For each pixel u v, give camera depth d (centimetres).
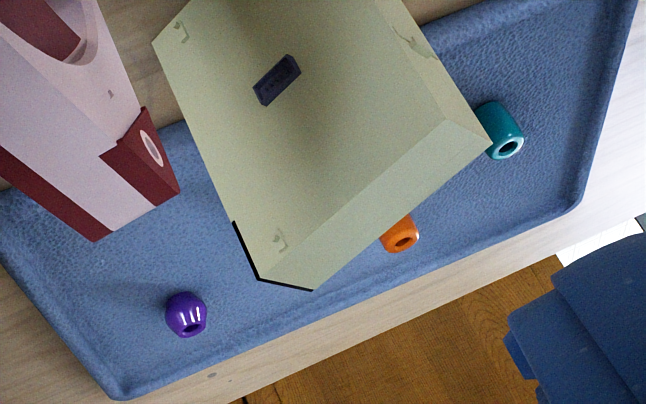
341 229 25.5
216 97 28.2
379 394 173.0
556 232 55.2
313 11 26.5
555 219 53.7
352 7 25.6
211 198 37.8
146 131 16.6
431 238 48.3
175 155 33.5
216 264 42.0
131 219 16.5
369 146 24.5
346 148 24.9
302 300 48.1
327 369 176.6
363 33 25.2
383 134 24.3
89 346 42.3
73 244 36.6
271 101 26.8
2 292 38.1
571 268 5.4
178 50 29.5
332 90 25.5
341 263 27.1
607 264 5.1
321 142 25.4
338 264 27.1
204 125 28.3
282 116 26.4
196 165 35.7
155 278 40.9
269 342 51.7
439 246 49.4
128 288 40.7
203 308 42.4
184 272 41.4
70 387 46.8
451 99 24.7
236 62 27.9
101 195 15.6
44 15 15.9
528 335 5.1
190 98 28.8
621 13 37.8
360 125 24.7
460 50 36.5
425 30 34.7
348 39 25.5
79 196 15.4
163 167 16.4
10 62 12.6
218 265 42.1
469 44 36.4
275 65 26.6
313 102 25.9
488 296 178.9
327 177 25.1
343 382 175.0
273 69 26.7
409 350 176.1
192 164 35.5
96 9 18.7
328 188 25.0
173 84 29.4
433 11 34.8
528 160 45.7
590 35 39.2
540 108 42.3
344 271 47.4
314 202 25.2
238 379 54.0
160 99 32.8
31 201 32.7
